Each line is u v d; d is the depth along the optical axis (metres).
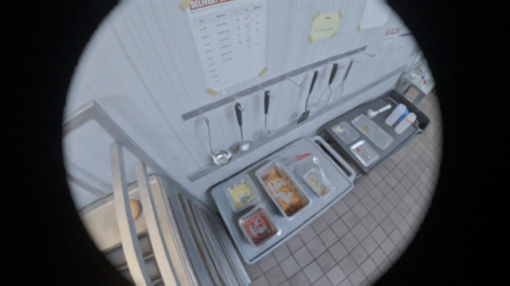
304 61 0.665
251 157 1.072
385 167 1.927
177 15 0.335
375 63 1.028
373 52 0.905
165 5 0.308
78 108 0.314
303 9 0.480
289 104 0.844
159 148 0.599
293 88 0.762
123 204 0.320
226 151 0.790
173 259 0.478
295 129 1.111
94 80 0.329
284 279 1.345
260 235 0.860
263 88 0.652
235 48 0.470
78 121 0.318
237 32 0.437
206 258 0.667
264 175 1.045
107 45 0.298
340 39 0.673
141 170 0.524
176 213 0.681
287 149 1.161
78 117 0.312
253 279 1.354
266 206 0.949
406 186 1.765
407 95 2.687
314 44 0.620
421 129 1.434
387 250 1.399
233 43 0.456
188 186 0.919
